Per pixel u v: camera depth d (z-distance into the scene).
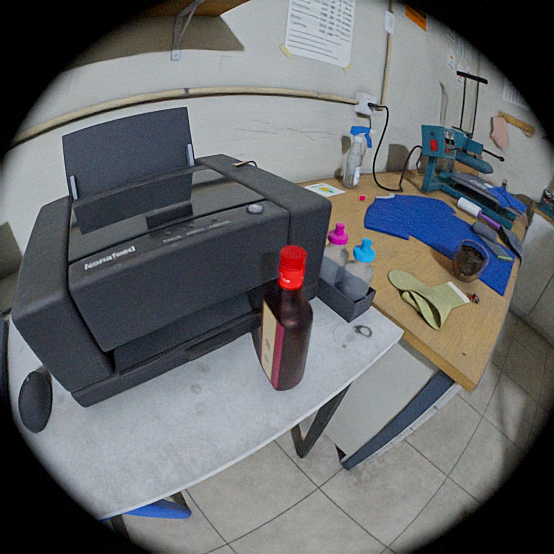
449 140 0.789
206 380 0.306
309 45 0.590
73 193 0.328
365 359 0.347
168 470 0.210
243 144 0.696
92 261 0.194
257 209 0.273
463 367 0.342
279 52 0.563
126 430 0.235
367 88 0.829
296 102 0.707
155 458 0.217
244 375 0.318
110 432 0.227
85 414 0.235
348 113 0.854
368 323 0.400
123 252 0.207
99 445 0.210
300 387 0.310
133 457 0.211
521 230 0.918
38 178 0.377
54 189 0.422
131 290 0.210
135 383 0.268
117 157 0.372
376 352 0.356
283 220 0.284
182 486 0.199
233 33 0.458
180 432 0.248
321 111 0.782
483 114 1.522
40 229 0.239
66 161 0.313
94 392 0.231
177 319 0.263
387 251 0.590
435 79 1.043
